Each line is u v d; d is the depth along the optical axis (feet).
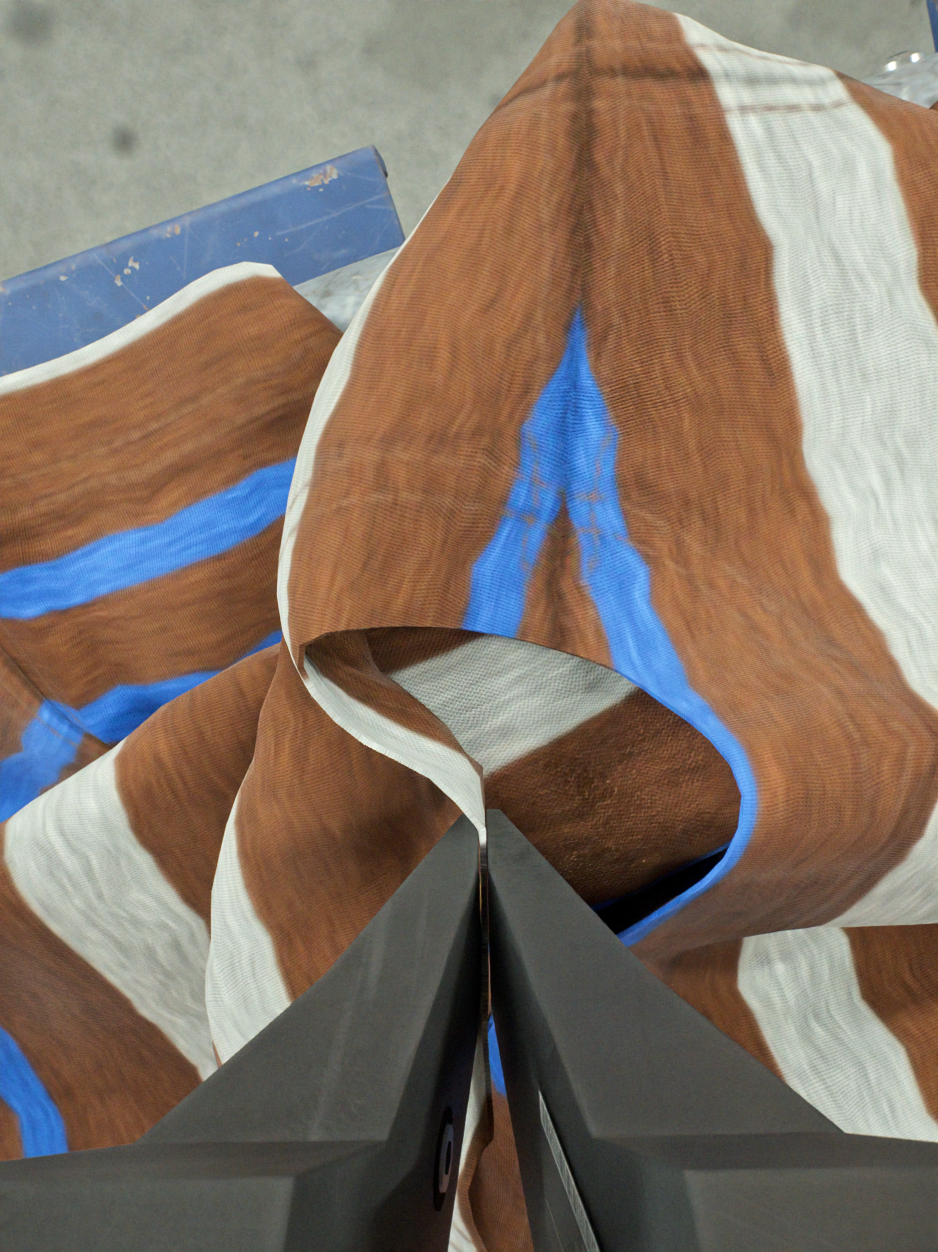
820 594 0.398
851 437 0.403
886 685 0.367
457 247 0.375
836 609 0.394
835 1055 0.476
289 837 0.408
